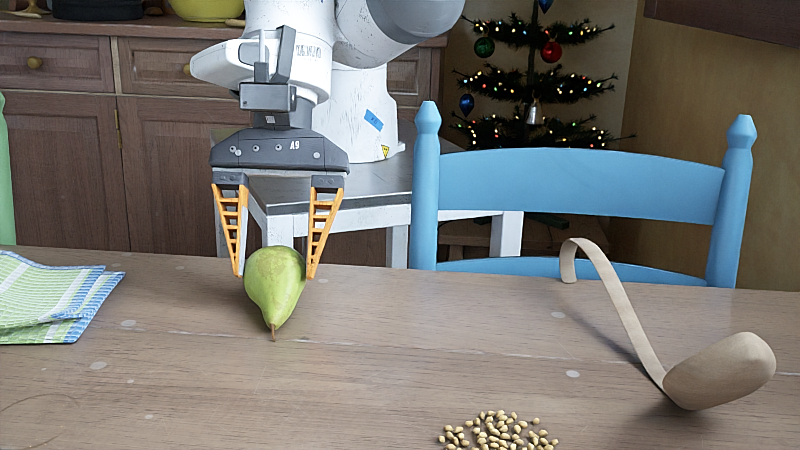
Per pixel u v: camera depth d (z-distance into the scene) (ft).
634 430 1.771
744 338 1.611
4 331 2.111
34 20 6.425
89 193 6.881
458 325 2.258
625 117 7.638
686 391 1.686
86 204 6.920
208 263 2.658
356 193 3.320
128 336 2.137
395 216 3.382
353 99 3.746
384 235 6.756
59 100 6.611
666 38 6.248
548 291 2.510
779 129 3.939
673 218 2.736
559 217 6.724
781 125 3.917
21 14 6.567
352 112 3.763
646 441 1.732
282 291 2.219
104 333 2.150
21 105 6.658
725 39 4.831
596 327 2.270
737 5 3.557
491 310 2.361
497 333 2.216
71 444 1.663
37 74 6.639
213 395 1.863
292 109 2.069
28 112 6.673
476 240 6.406
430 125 2.669
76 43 6.490
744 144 2.592
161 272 2.572
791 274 3.706
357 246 6.814
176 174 6.743
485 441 1.699
